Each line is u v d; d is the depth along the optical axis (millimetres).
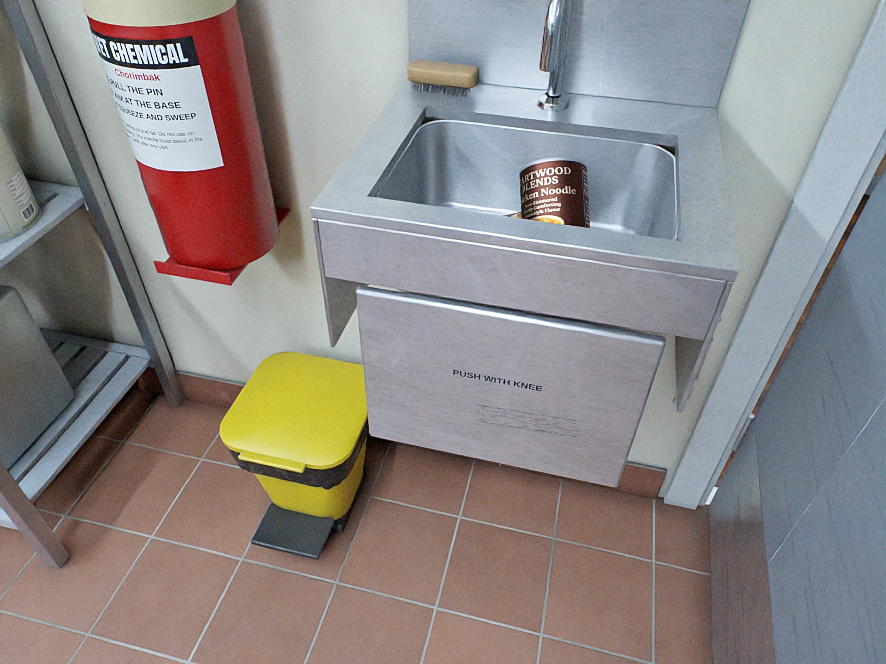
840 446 816
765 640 930
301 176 1095
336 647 1174
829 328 928
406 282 700
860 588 702
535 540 1336
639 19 808
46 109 1134
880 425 728
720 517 1279
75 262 1380
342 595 1245
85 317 1498
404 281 699
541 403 770
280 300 1304
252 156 934
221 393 1548
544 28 654
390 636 1190
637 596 1252
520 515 1378
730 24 788
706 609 1236
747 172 908
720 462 1299
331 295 755
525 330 701
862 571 705
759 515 1057
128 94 824
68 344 1516
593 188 861
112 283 1396
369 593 1248
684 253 612
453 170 893
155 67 792
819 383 923
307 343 1370
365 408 1198
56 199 1193
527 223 647
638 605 1239
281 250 1215
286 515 1301
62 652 1164
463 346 739
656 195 822
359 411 1186
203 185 905
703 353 665
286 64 969
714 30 797
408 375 795
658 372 1187
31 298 1500
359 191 688
